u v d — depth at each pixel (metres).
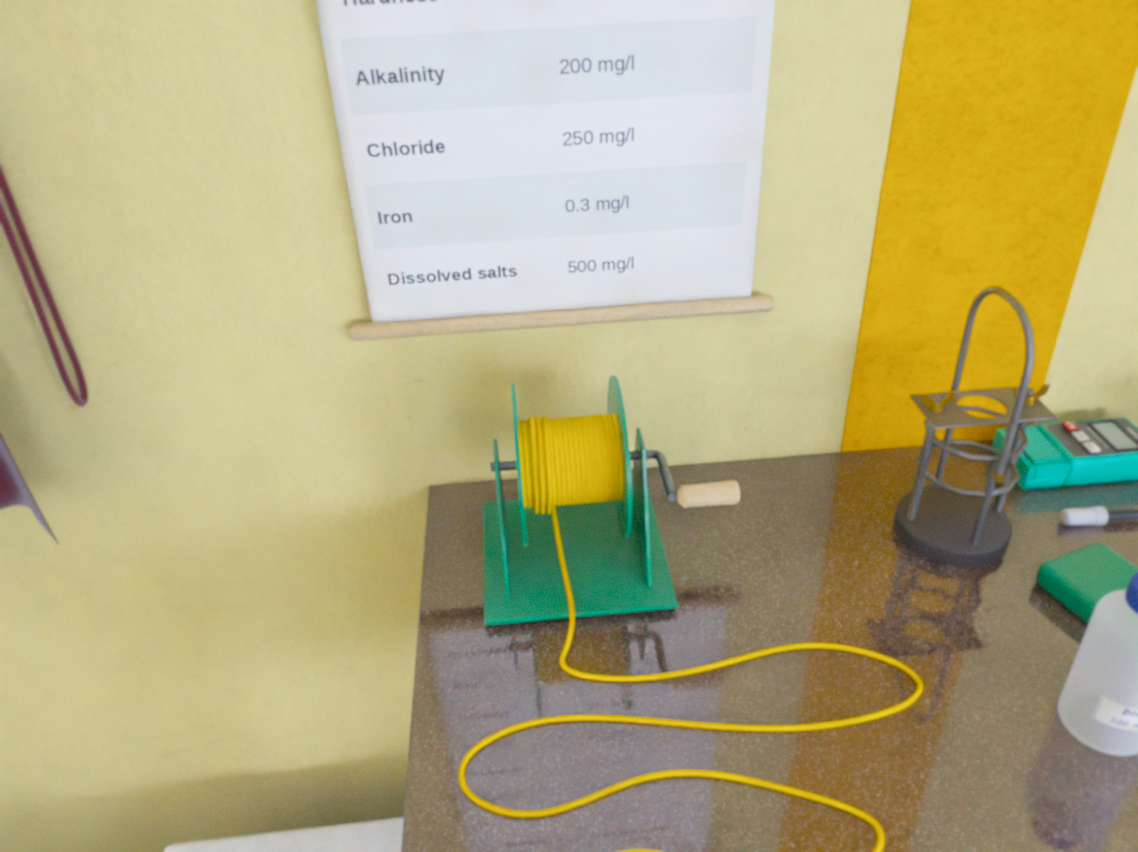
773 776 0.774
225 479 1.108
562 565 0.969
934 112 0.934
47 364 1.003
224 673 1.290
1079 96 0.938
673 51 0.861
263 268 0.964
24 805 1.409
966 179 0.977
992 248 1.026
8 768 1.359
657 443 1.136
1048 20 0.894
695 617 0.932
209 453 1.085
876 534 1.030
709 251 0.977
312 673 1.306
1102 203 1.009
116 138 0.878
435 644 0.914
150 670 1.274
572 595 0.948
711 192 0.941
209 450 1.083
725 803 0.755
